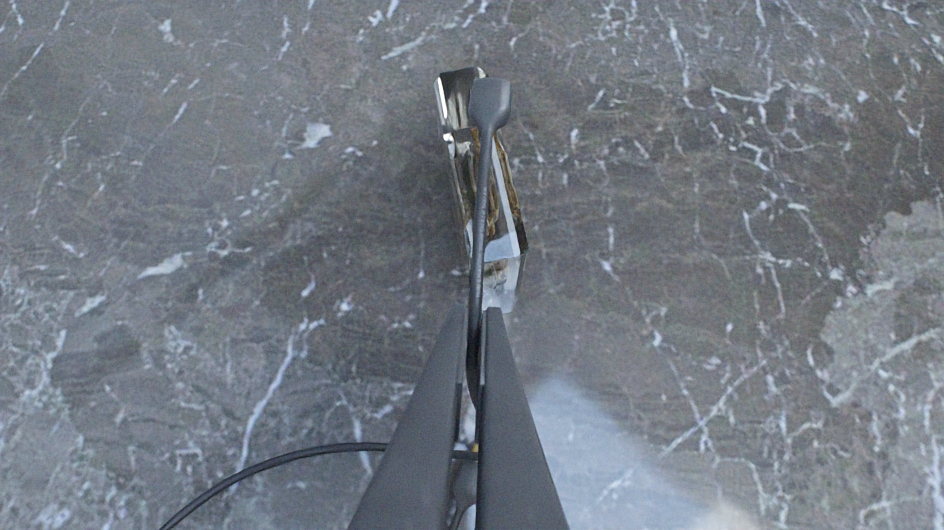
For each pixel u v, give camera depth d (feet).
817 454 0.858
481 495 0.392
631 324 0.919
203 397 0.899
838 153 0.997
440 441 0.425
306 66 1.067
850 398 0.880
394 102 1.042
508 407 0.460
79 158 1.022
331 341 0.921
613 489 0.850
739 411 0.878
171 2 1.115
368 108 1.039
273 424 0.886
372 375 0.904
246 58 1.075
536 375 0.899
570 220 0.971
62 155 1.025
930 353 0.897
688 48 1.063
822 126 1.012
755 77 1.043
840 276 0.935
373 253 0.961
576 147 1.010
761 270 0.940
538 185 0.990
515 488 0.393
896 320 0.913
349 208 0.985
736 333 0.912
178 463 0.872
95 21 1.106
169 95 1.055
